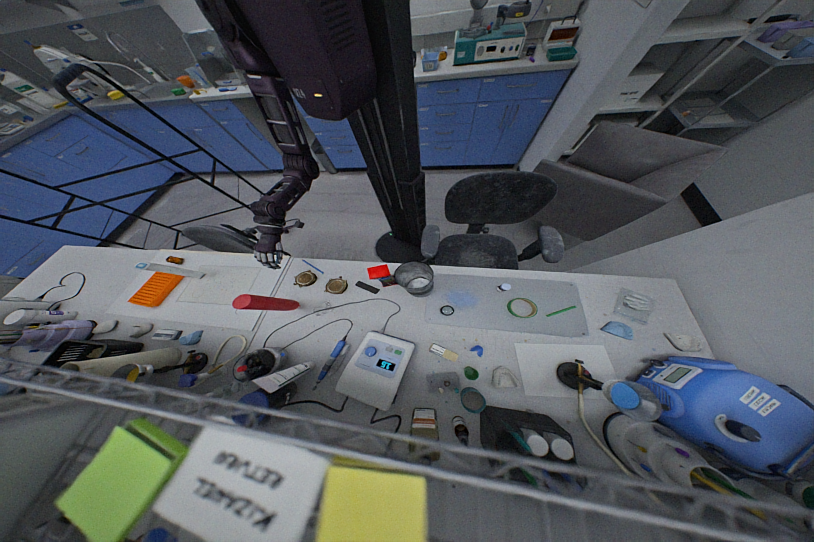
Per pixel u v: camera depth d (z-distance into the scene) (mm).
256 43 327
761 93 1242
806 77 1089
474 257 943
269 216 466
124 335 635
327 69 318
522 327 515
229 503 131
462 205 759
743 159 1286
